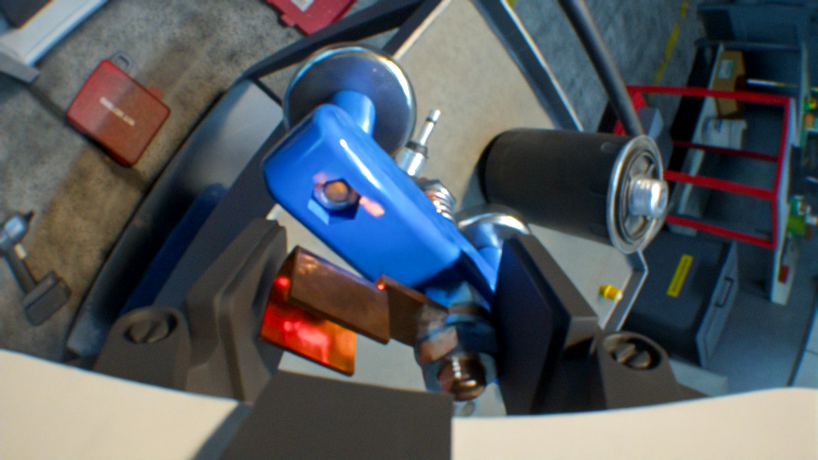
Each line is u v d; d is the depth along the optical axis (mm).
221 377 61
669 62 2258
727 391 1807
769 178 1665
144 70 828
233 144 857
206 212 821
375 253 97
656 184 238
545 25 1537
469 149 323
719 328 1786
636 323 1981
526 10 1462
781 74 2335
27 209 721
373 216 91
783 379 1598
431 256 98
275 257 87
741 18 2241
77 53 718
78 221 808
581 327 62
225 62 939
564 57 1638
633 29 1937
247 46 960
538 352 69
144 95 798
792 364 1599
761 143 2372
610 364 54
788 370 1601
